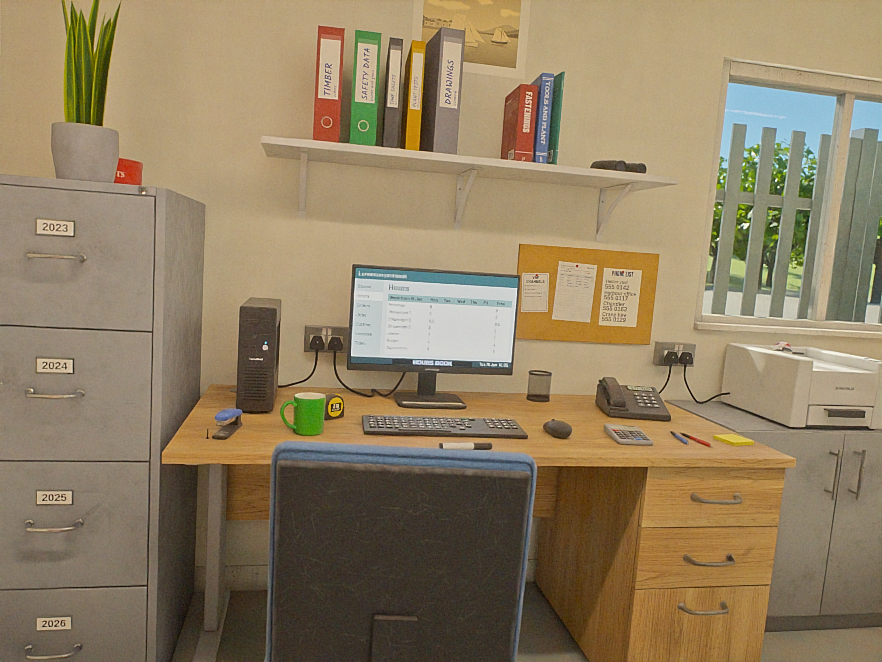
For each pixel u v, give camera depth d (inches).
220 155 85.00
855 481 88.40
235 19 83.35
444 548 42.27
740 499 69.21
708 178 98.26
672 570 70.30
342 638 43.22
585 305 96.36
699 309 101.96
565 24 91.36
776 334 103.73
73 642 65.02
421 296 82.63
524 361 96.34
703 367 102.01
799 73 100.23
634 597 69.83
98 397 62.64
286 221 87.56
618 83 93.83
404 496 41.42
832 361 96.18
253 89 84.77
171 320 66.79
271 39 84.44
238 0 83.14
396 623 42.65
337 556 42.03
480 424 73.14
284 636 42.99
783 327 103.44
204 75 83.47
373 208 89.51
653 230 97.62
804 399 86.73
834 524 88.62
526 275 94.09
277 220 87.33
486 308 84.42
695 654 72.17
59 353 61.51
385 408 80.31
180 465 75.78
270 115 85.55
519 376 96.48
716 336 101.77
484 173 87.61
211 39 83.11
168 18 81.89
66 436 62.53
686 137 96.80
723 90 98.24
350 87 87.00
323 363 90.82
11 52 79.13
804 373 86.24
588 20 91.90
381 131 88.45
